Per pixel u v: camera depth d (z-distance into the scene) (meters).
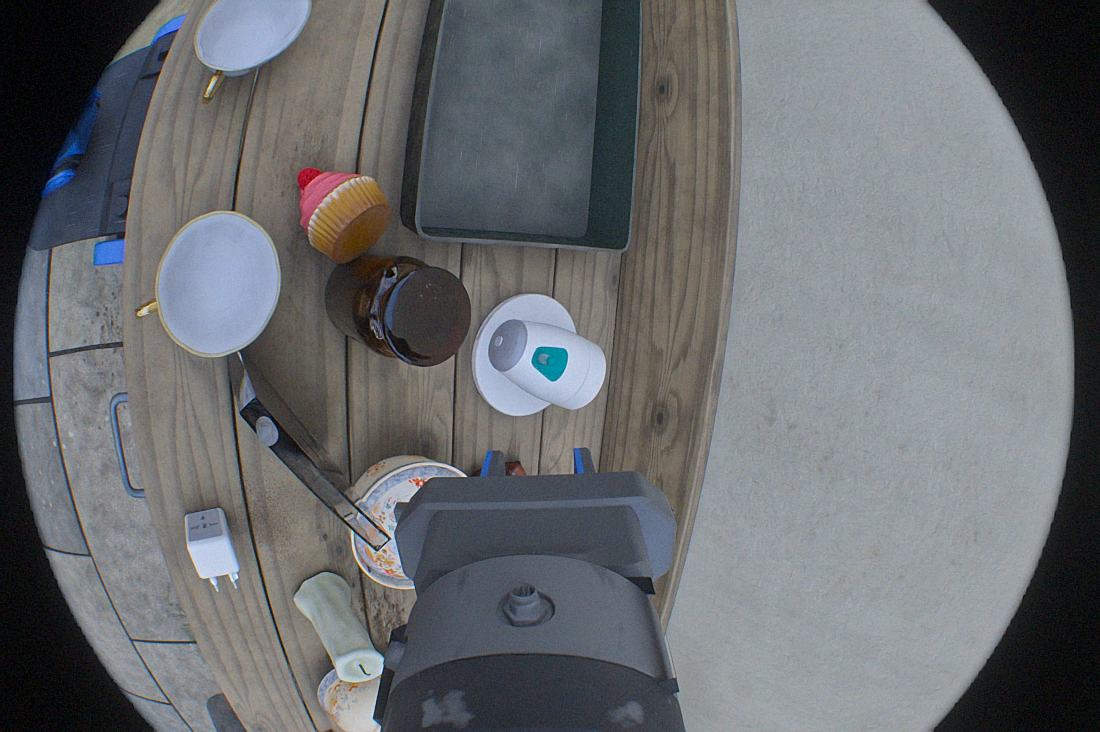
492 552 0.183
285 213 0.364
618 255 0.577
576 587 0.140
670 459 0.542
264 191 0.348
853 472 0.397
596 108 0.508
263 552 0.407
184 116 0.282
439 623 0.132
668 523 0.214
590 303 0.568
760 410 0.478
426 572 0.175
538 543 0.188
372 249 0.416
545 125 0.479
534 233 0.502
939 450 0.324
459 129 0.429
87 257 0.770
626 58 0.471
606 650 0.119
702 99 0.461
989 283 0.272
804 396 0.438
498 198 0.470
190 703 1.061
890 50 0.293
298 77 0.334
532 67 0.453
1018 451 0.248
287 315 0.385
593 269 0.560
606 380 0.608
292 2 0.260
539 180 0.491
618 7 0.464
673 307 0.525
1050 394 0.211
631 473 0.230
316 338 0.405
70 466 0.800
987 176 0.248
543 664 0.110
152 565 1.003
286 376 0.396
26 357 0.631
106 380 0.874
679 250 0.512
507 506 0.211
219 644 0.382
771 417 0.468
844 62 0.343
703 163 0.474
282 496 0.411
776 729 0.436
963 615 0.271
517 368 0.439
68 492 0.793
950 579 0.297
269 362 0.384
